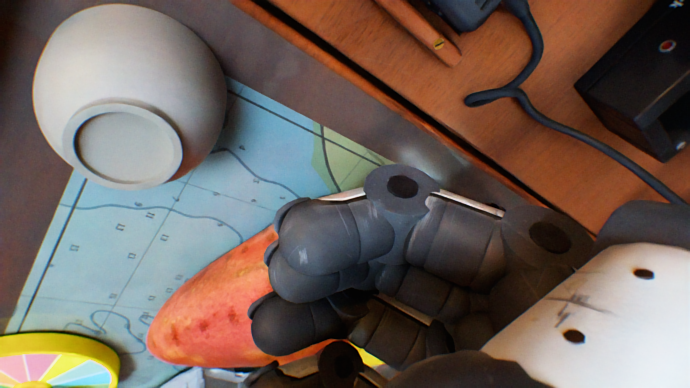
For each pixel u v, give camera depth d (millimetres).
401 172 99
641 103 224
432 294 107
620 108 232
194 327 215
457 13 173
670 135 257
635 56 236
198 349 217
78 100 124
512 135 277
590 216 394
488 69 232
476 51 221
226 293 209
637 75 231
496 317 80
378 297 125
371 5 185
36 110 132
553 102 268
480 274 86
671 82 216
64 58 126
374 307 122
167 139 137
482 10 173
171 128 133
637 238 57
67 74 124
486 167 292
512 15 213
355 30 190
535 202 345
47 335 253
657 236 55
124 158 137
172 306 231
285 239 86
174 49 142
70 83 123
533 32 210
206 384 332
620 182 368
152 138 135
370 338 121
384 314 121
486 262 85
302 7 176
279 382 114
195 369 328
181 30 155
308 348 197
